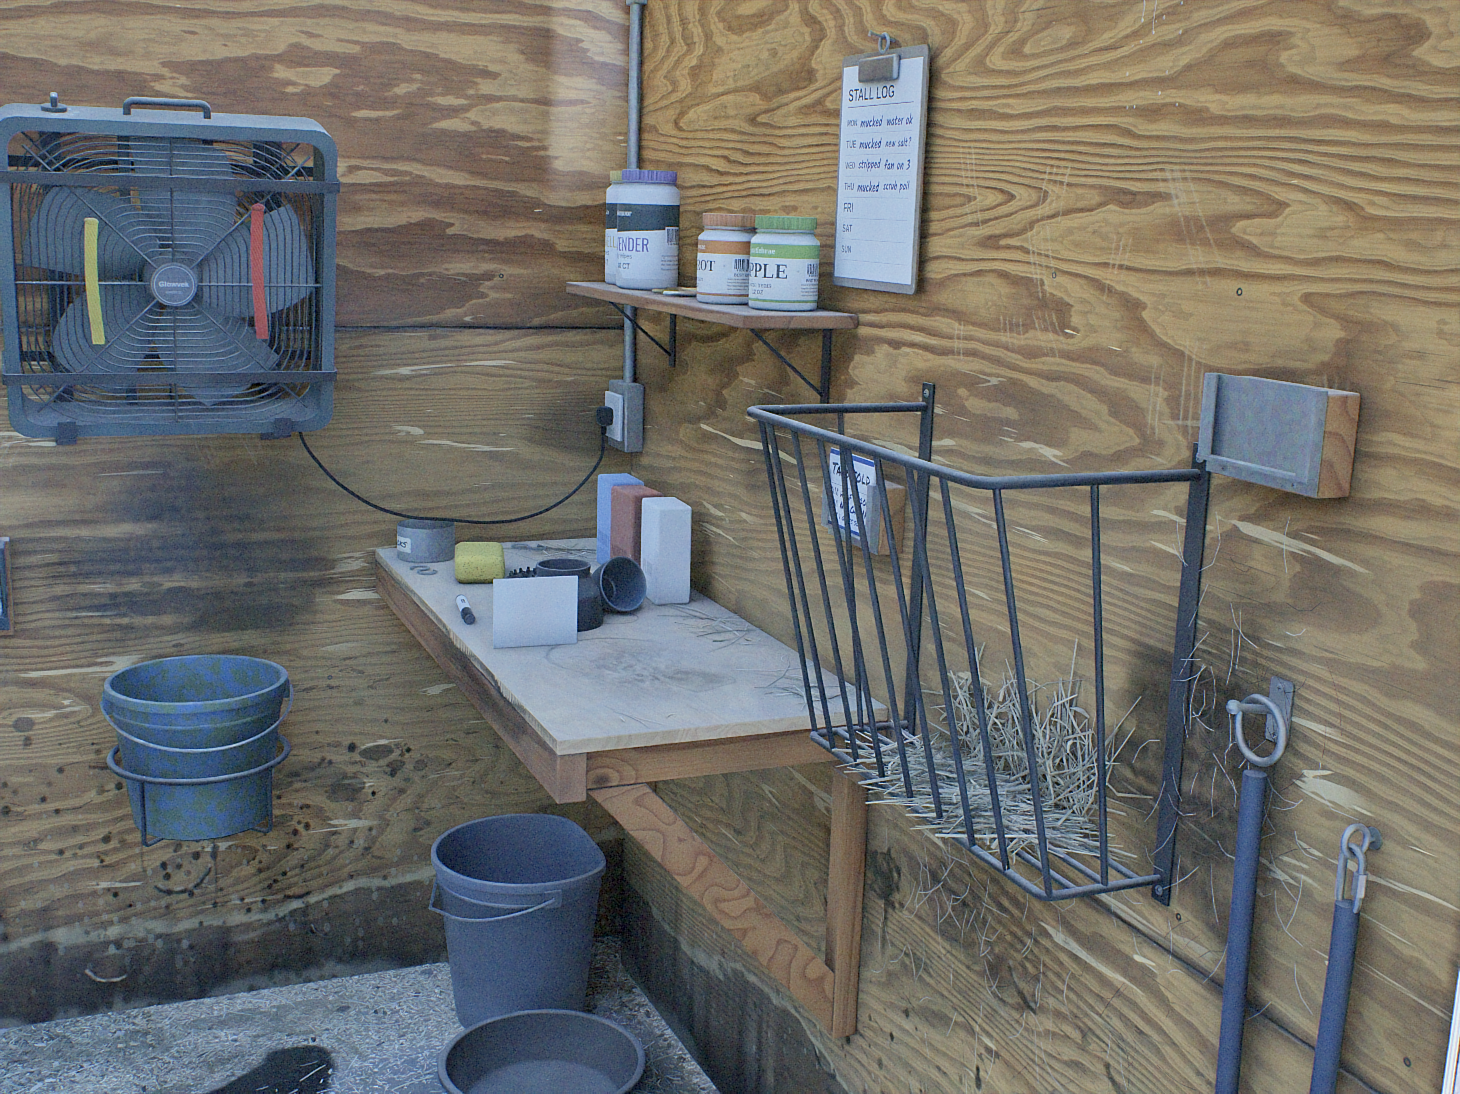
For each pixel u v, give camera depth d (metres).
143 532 2.849
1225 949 1.549
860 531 1.714
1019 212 1.813
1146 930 1.668
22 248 2.482
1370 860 1.377
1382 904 1.366
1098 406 1.697
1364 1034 1.393
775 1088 2.578
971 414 1.929
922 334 2.026
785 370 2.402
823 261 2.268
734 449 2.594
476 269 2.986
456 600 2.611
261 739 2.727
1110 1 1.642
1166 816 1.622
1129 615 1.667
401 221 2.914
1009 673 1.882
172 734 2.636
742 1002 2.686
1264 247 1.456
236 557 2.921
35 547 2.783
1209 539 1.546
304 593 2.983
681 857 2.127
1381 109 1.322
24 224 2.674
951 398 1.970
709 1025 2.829
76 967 2.958
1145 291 1.615
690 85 2.684
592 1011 3.072
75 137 2.677
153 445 2.825
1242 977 1.499
